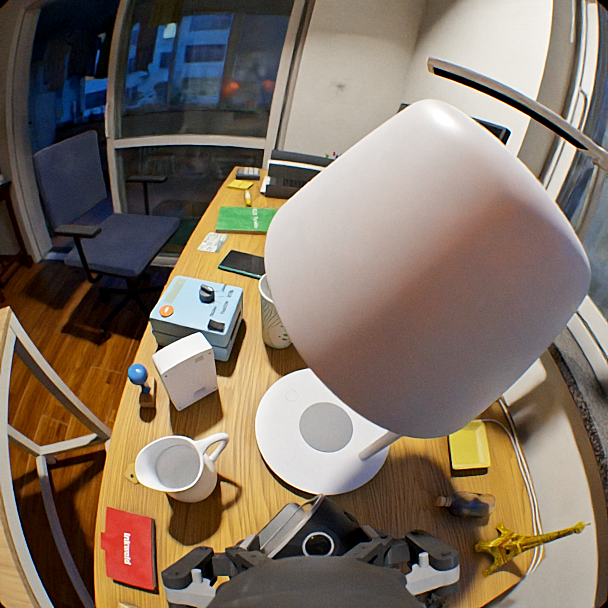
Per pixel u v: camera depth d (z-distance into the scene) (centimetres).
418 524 24.9
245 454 29.9
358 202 9.4
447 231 7.3
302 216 11.9
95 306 128.0
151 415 30.4
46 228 144.0
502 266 6.7
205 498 24.5
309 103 99.4
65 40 88.7
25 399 74.7
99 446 77.5
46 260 144.4
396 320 8.9
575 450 22.7
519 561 17.0
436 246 7.6
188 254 57.0
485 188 6.3
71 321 115.7
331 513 14.9
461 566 19.1
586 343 31.6
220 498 25.0
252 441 31.4
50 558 29.9
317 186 12.1
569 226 5.6
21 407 70.8
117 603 9.7
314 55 82.0
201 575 7.3
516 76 32.0
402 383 9.6
